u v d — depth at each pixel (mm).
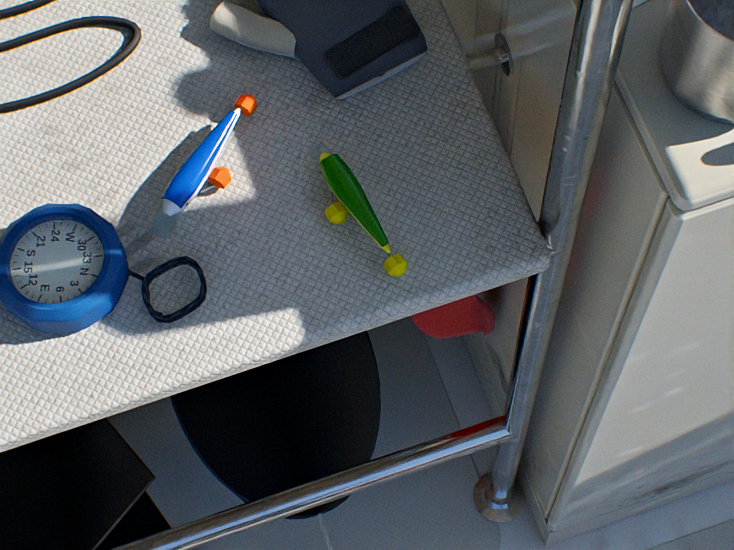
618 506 1517
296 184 913
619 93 797
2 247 872
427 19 955
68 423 866
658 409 1167
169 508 1634
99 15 965
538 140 1008
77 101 941
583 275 1010
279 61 947
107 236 872
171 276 893
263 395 1551
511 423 1305
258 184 914
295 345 877
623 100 795
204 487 1641
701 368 1089
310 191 911
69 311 857
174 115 935
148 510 1620
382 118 929
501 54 1010
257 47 939
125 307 887
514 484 1624
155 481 1646
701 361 1069
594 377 1083
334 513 1625
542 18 893
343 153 920
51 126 935
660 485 1493
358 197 886
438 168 914
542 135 992
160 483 1645
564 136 782
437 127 925
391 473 1324
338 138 924
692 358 1052
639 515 1614
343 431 1511
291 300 885
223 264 895
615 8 657
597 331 1024
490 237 895
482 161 915
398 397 1673
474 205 904
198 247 900
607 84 727
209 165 899
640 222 833
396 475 1326
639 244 849
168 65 949
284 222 904
